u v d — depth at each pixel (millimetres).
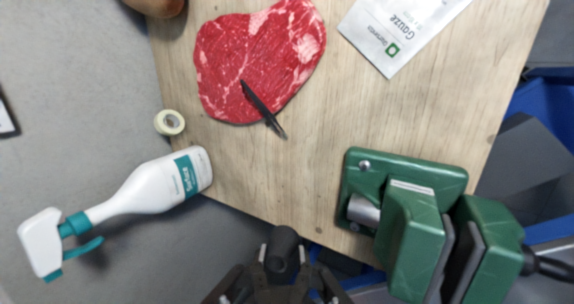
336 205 346
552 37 762
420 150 262
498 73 207
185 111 455
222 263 821
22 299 351
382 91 261
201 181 450
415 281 192
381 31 235
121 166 446
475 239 165
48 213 267
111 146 423
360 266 1500
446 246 171
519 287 292
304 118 324
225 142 426
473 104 224
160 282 585
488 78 212
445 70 226
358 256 358
